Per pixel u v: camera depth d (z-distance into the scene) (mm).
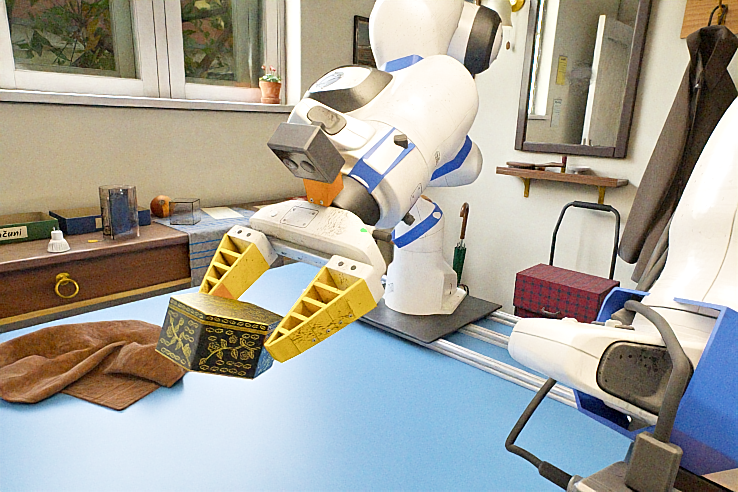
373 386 891
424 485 662
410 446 736
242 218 1811
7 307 1298
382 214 437
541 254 2301
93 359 870
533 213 2298
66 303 1393
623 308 249
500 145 2358
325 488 650
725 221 209
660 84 1894
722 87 1683
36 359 912
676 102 1739
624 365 183
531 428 791
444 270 1174
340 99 488
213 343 329
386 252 2880
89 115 1659
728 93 1682
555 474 245
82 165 1670
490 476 683
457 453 726
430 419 802
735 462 178
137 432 750
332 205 412
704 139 1718
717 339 180
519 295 2035
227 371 334
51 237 1488
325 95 497
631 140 1985
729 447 177
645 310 207
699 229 219
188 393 852
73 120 1629
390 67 663
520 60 2235
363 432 764
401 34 650
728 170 217
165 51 1896
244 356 337
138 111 1764
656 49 1887
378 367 958
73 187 1663
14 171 1544
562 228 2218
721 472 189
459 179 1103
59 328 967
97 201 1723
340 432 762
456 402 852
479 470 693
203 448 719
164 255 1566
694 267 215
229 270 409
